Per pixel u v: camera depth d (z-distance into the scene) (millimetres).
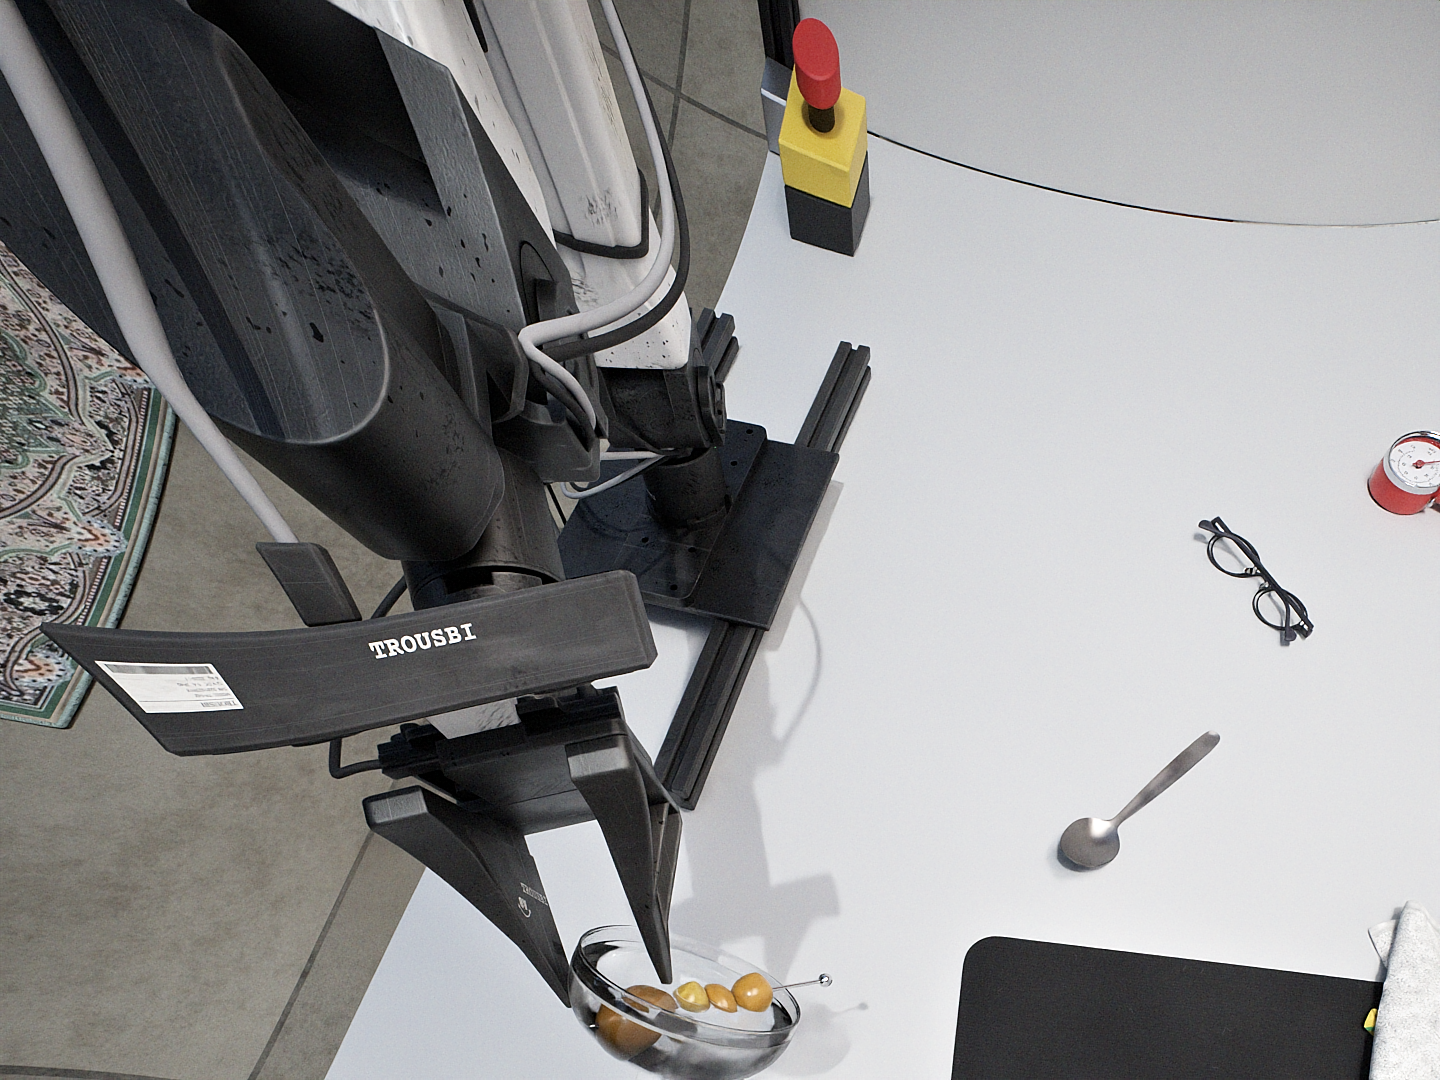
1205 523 699
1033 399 767
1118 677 665
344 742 1434
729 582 636
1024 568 698
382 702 212
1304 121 805
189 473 1592
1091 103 815
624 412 525
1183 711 657
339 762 301
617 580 213
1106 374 782
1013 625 678
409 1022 552
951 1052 559
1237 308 817
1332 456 758
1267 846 620
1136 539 714
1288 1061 564
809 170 779
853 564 692
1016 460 739
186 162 214
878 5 818
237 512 1577
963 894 598
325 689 207
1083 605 687
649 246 467
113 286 195
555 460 310
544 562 296
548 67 414
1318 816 630
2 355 1606
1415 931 577
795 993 569
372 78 282
